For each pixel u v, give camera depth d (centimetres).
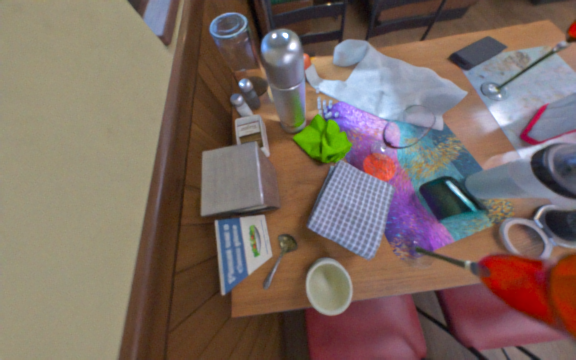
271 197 27.5
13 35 13.9
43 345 13.0
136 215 21.6
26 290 12.6
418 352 45.0
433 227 31.9
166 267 23.5
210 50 50.2
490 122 38.9
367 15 169.2
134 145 22.7
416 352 45.0
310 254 31.9
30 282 12.9
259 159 24.5
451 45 48.1
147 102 25.8
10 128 13.0
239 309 29.7
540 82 41.6
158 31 30.2
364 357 45.4
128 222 20.5
